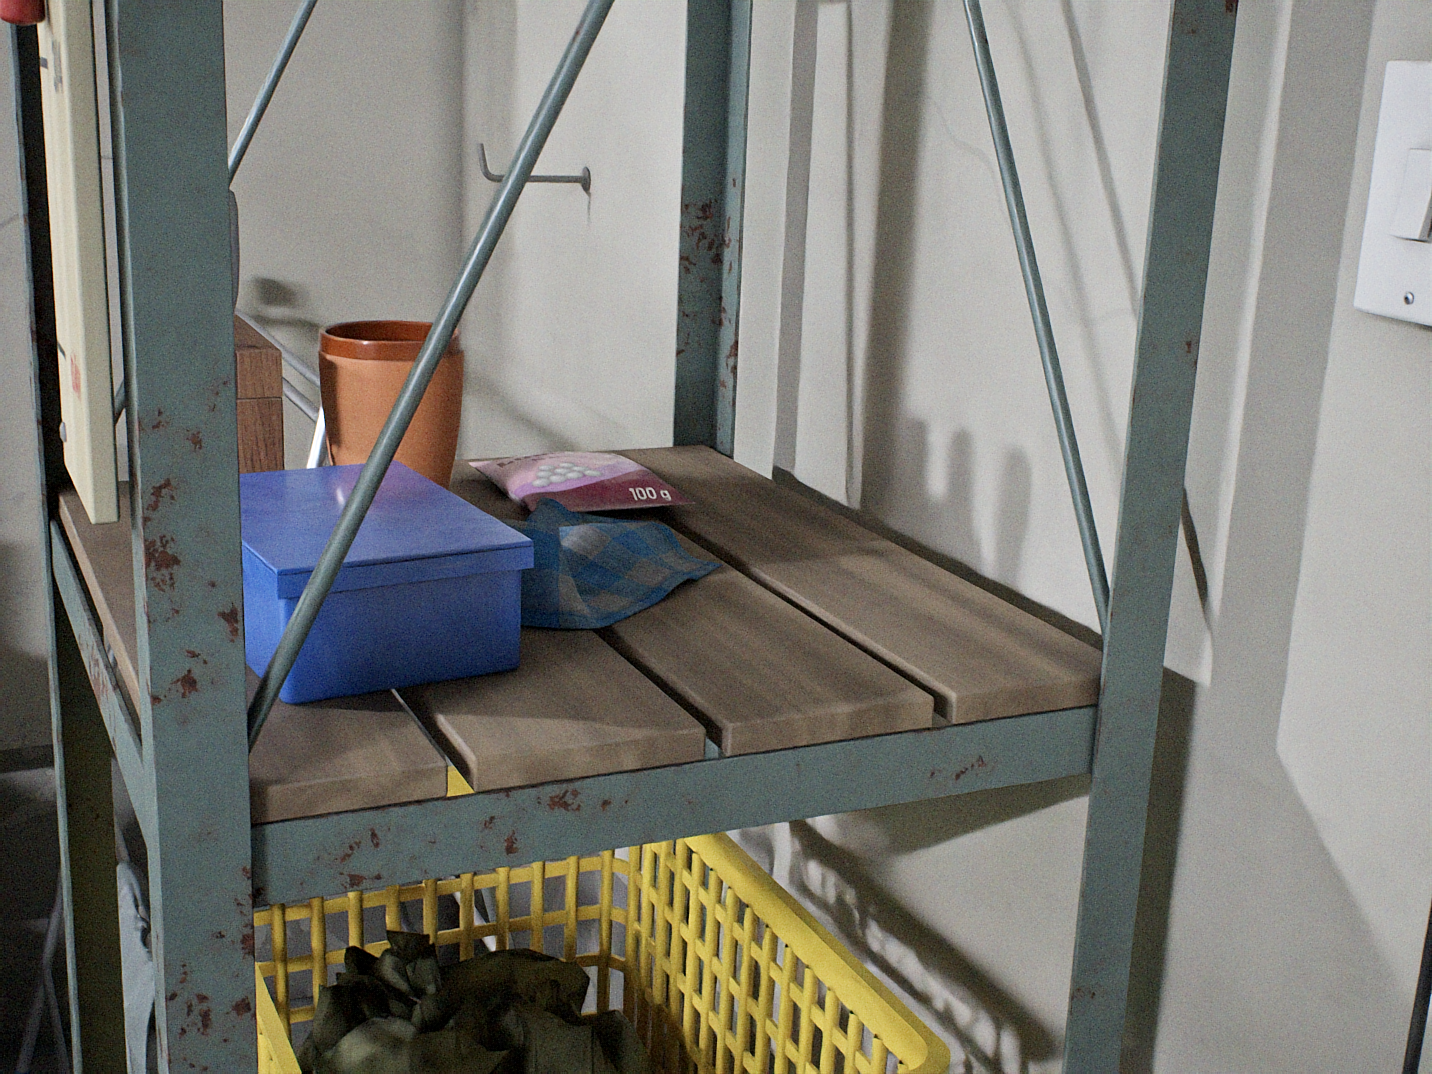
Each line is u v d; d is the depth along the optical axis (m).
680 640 1.011
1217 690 1.029
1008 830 1.240
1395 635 0.902
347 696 0.906
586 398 1.931
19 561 2.176
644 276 1.757
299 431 2.279
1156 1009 1.104
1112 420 1.098
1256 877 1.011
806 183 1.436
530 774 0.850
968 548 1.258
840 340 1.404
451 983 1.311
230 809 0.785
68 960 1.378
